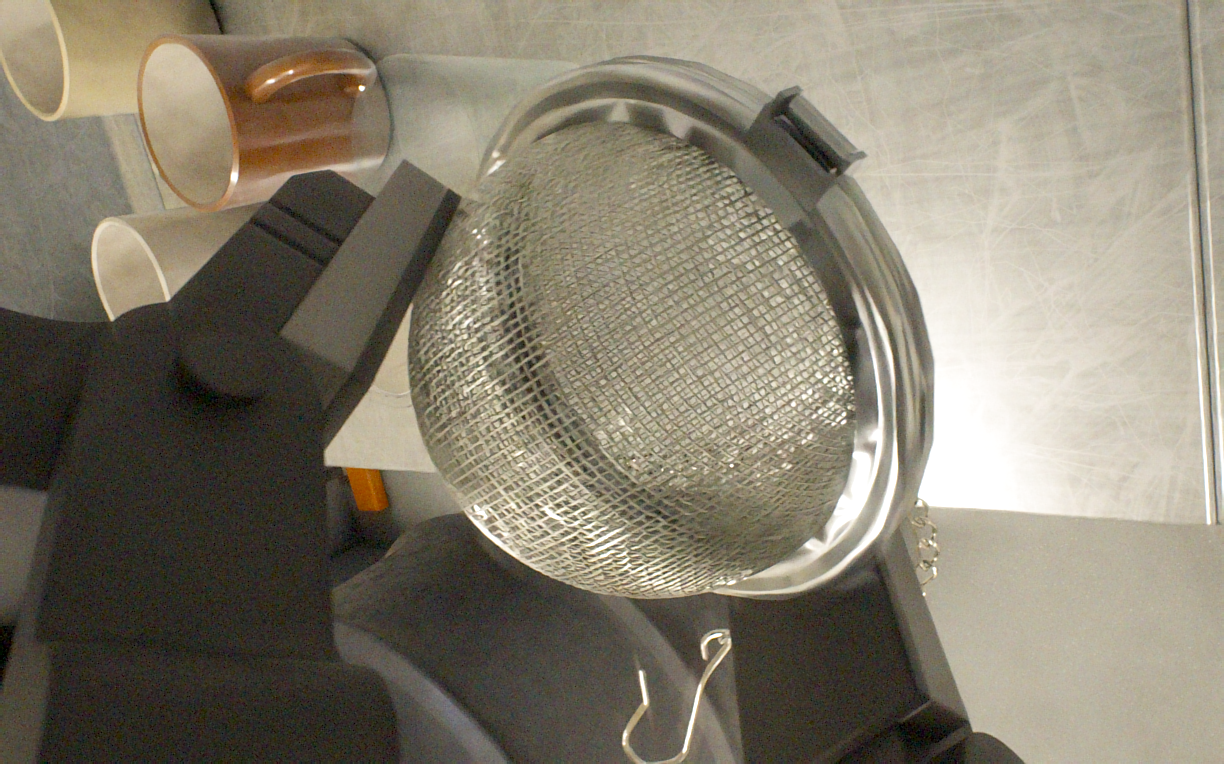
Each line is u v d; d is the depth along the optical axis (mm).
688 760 897
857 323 71
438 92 429
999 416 318
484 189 79
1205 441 282
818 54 315
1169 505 294
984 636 1324
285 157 406
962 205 303
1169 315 277
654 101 76
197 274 59
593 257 67
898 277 69
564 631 903
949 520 1298
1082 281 288
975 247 304
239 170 389
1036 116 281
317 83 415
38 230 1120
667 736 889
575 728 830
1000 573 1277
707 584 79
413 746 752
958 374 322
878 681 77
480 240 73
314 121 413
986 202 298
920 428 73
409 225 74
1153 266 275
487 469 73
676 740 895
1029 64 278
